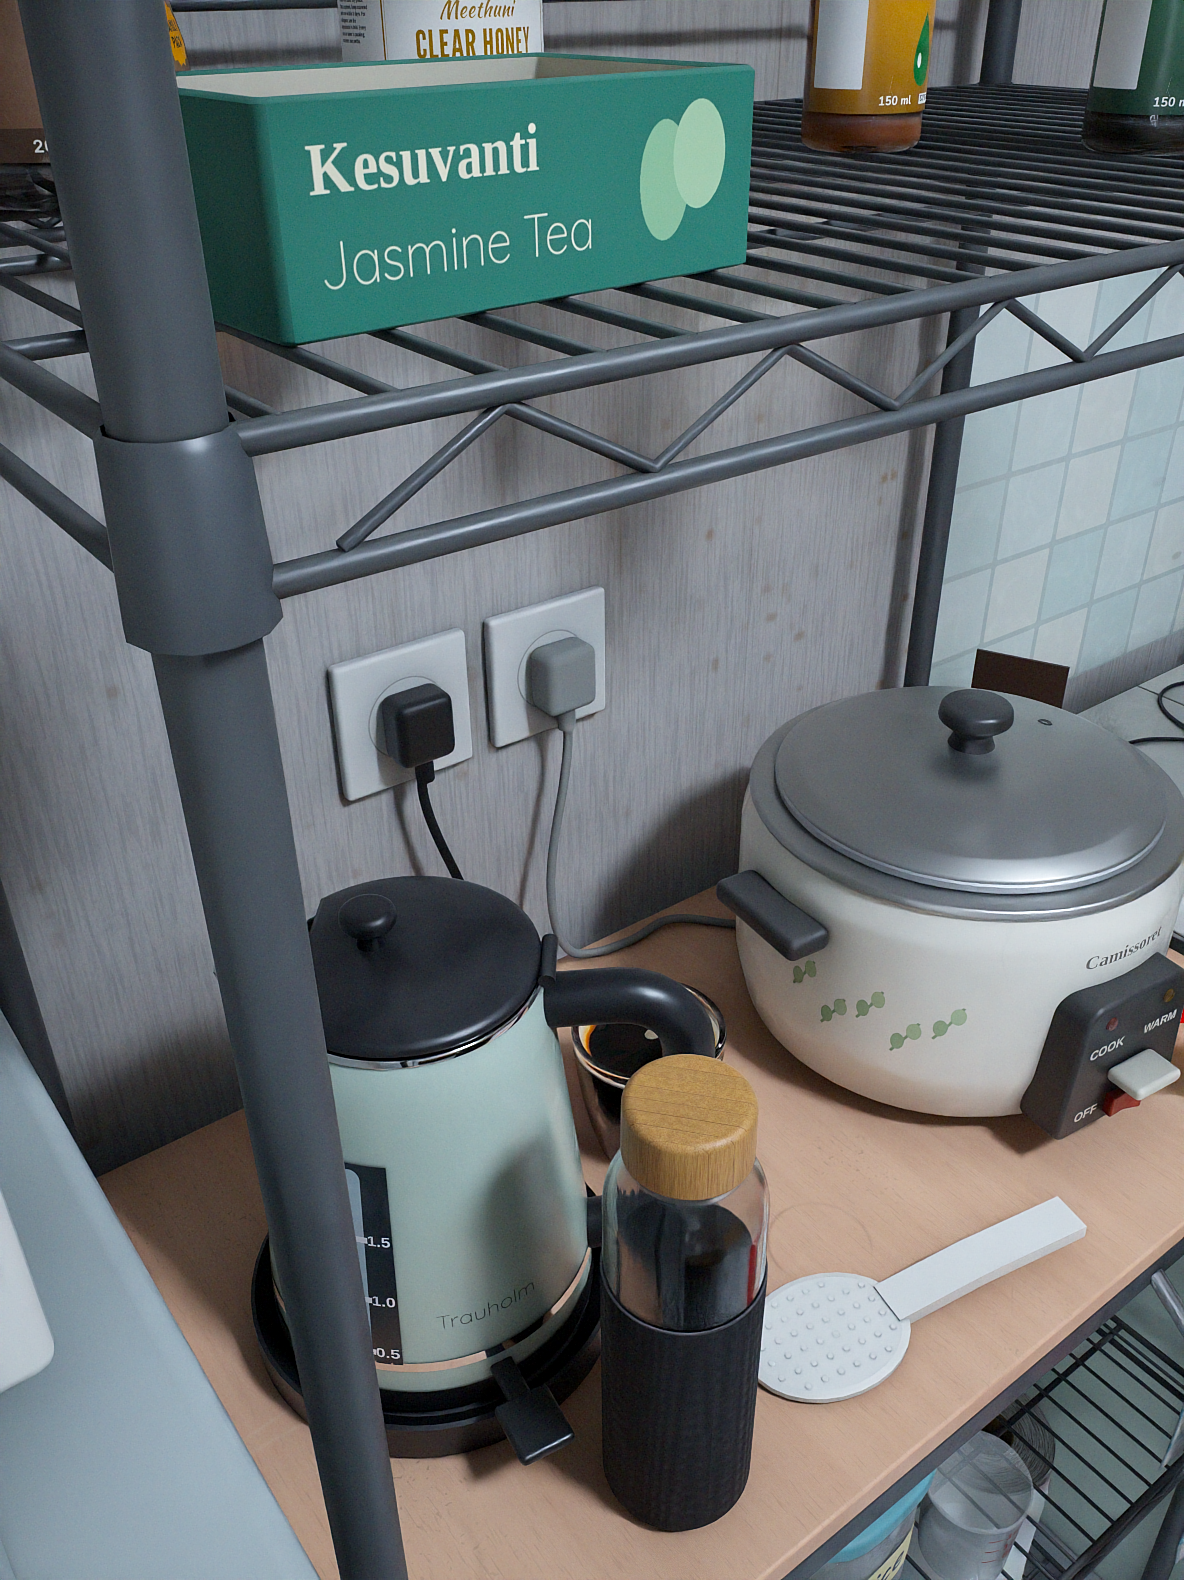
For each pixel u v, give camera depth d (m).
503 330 0.271
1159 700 1.207
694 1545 0.568
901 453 0.934
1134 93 0.481
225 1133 0.771
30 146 0.386
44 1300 0.249
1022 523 1.057
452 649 0.756
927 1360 0.642
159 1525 0.213
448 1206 0.551
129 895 0.707
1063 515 1.088
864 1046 0.740
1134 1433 1.143
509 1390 0.586
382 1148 0.534
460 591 0.754
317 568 0.229
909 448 0.937
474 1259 0.567
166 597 0.213
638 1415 0.533
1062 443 1.045
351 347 0.653
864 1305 0.659
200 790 0.236
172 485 0.204
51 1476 0.220
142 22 0.177
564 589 0.800
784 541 0.900
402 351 0.670
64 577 0.615
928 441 0.946
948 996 0.701
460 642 0.758
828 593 0.950
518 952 0.559
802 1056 0.787
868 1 0.475
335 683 0.719
